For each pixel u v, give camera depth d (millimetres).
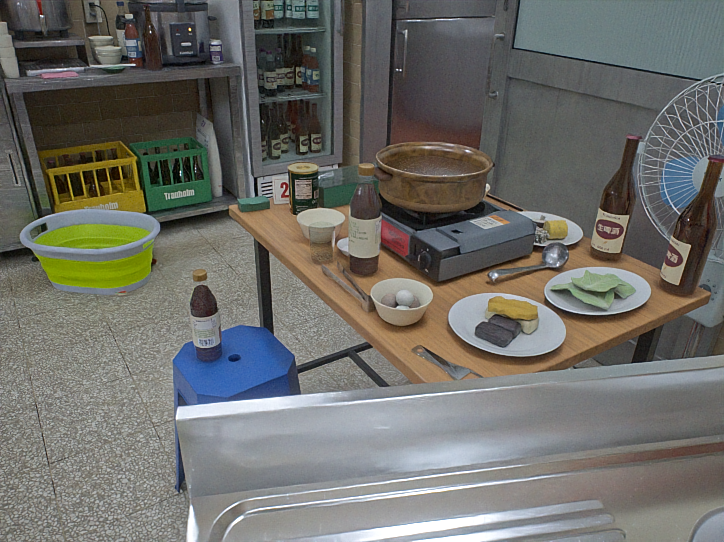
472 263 1248
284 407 492
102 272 2529
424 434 530
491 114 2393
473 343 1007
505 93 2315
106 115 3278
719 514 530
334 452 522
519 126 2308
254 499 519
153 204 3116
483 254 1255
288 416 493
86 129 3252
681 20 1691
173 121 3488
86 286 2582
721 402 579
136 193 3044
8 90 2480
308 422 500
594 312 1108
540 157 2249
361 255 1226
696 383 560
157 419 1915
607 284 1169
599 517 519
